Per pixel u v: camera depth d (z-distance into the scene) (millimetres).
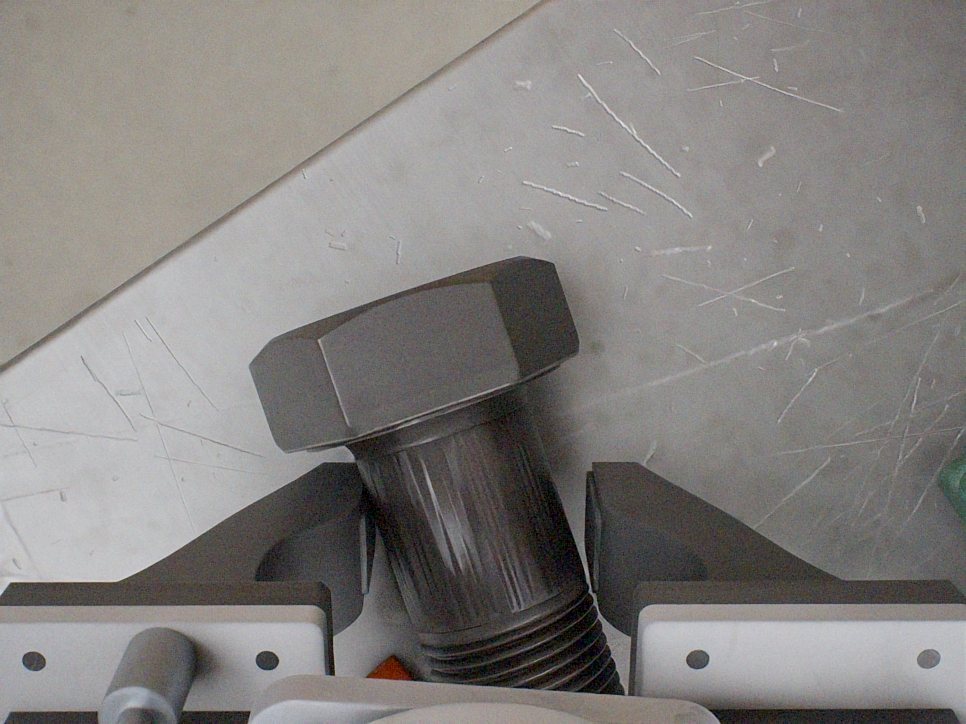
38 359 240
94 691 156
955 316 252
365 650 243
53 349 240
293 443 212
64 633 153
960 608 156
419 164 245
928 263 252
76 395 240
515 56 247
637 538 203
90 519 240
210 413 242
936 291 252
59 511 239
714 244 249
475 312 195
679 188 249
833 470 250
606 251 248
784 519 249
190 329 242
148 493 241
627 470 224
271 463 242
